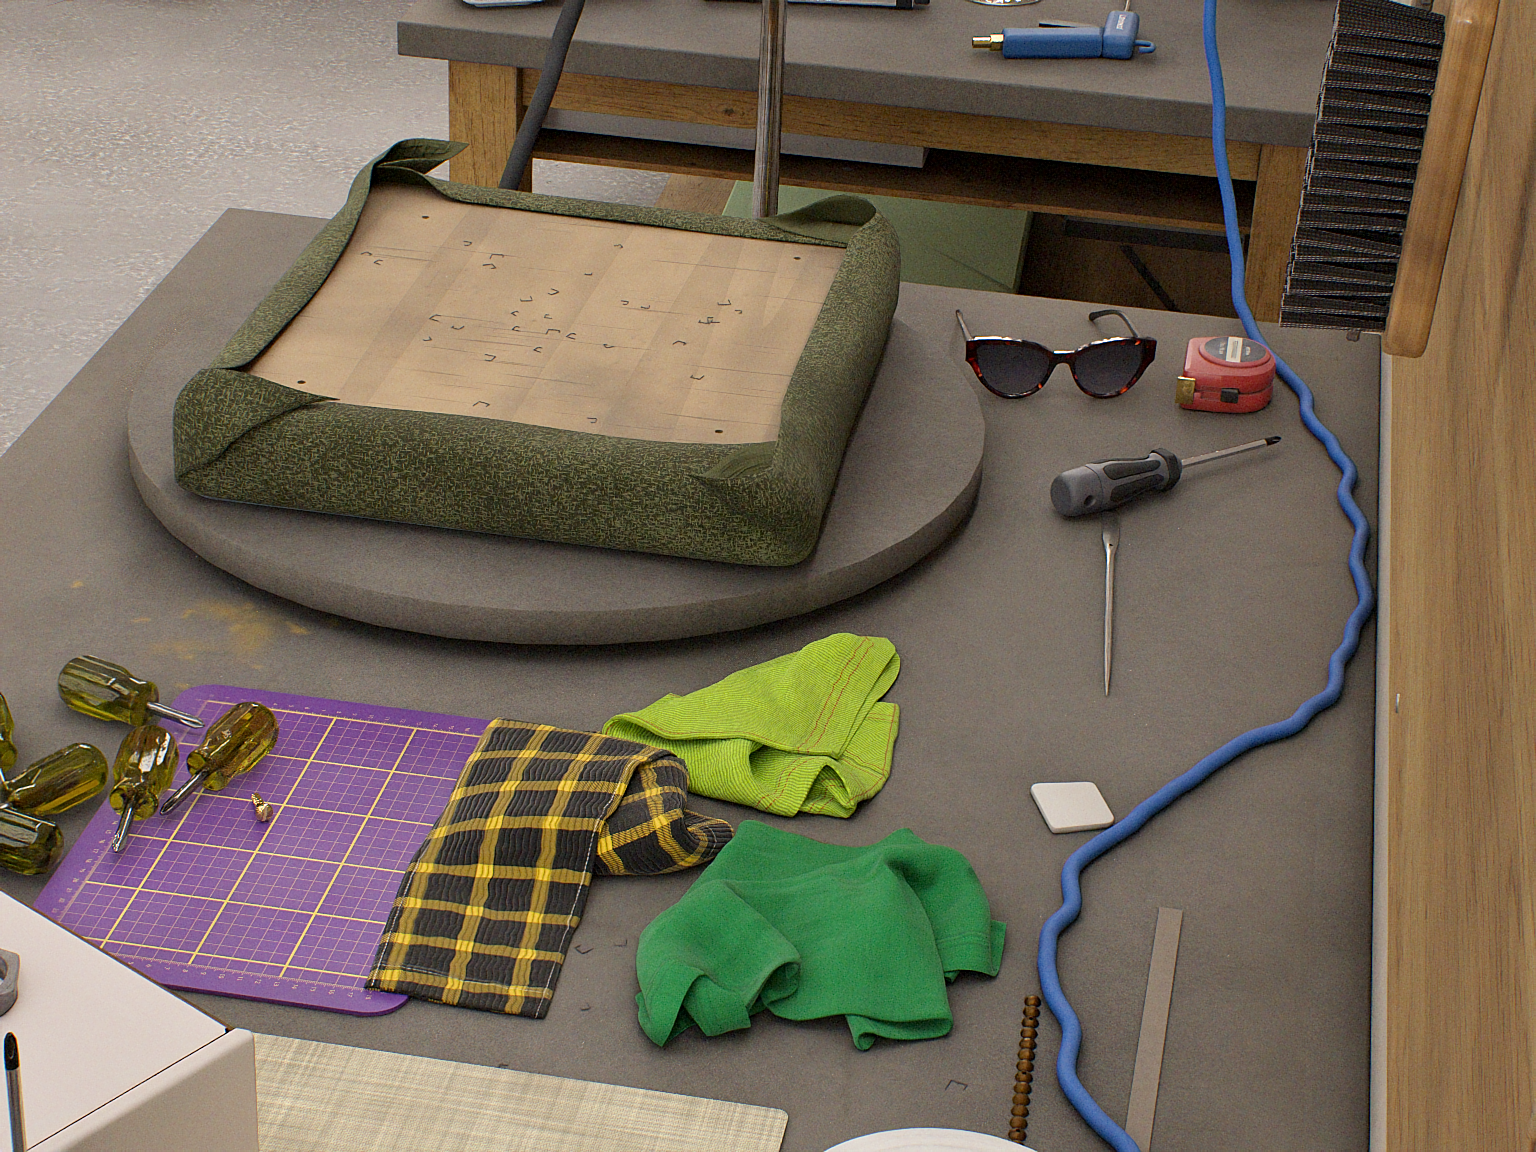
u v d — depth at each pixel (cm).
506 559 199.2
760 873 175.2
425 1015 163.1
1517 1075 84.8
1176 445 227.5
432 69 528.7
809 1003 163.9
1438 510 138.8
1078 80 297.0
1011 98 296.0
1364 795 186.3
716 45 301.3
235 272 247.8
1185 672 198.3
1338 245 115.2
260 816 177.5
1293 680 198.0
